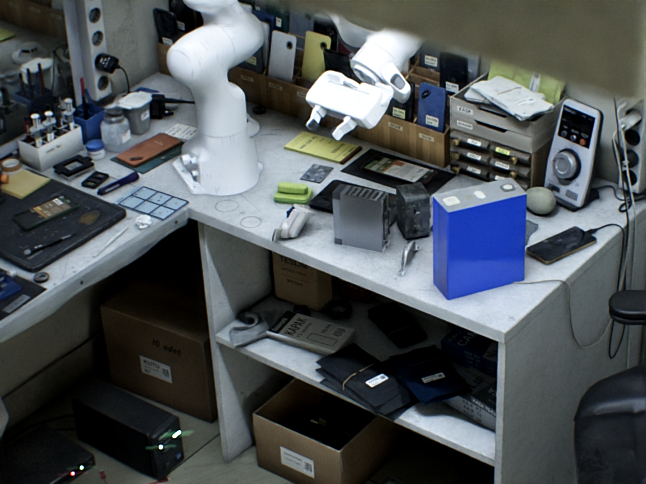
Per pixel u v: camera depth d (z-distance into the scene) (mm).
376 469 3689
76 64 3646
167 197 3358
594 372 3339
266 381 3754
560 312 3083
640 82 332
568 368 3210
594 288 3190
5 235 3212
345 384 3303
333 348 3419
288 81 3656
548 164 3304
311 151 3514
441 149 3426
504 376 2960
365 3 370
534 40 343
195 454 3765
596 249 3146
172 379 3859
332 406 3794
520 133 3265
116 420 3656
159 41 3865
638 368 3140
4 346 3760
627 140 3263
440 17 357
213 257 3418
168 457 3671
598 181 3384
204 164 3339
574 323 3160
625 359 3472
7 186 3377
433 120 3419
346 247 3172
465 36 355
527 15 341
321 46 3594
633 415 3069
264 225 3254
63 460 3684
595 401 3104
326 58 3540
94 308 4004
